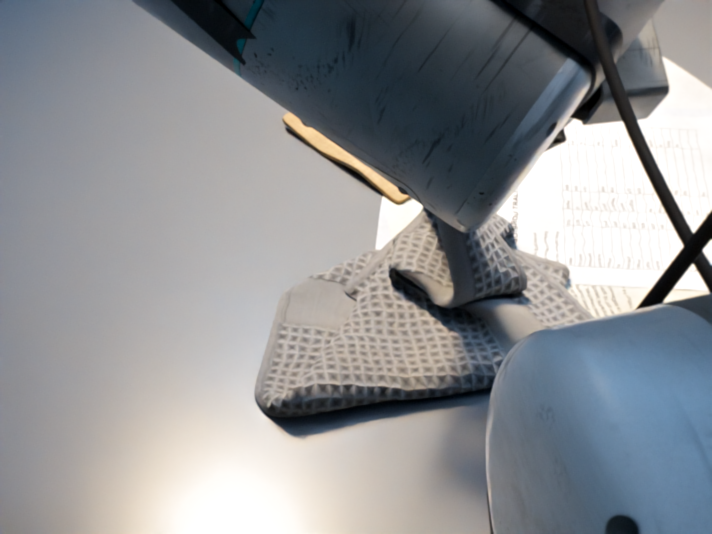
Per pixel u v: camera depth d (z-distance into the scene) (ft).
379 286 2.838
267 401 2.618
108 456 2.562
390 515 2.439
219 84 3.565
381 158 1.525
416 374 2.634
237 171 3.262
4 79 3.604
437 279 2.785
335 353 2.661
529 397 0.887
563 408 0.833
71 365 2.755
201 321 2.850
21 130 3.416
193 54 3.684
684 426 0.787
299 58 1.481
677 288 2.893
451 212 1.527
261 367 2.727
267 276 2.959
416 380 2.625
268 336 2.811
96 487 2.504
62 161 3.308
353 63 1.455
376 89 1.458
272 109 3.468
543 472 0.880
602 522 0.782
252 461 2.546
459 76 1.427
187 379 2.717
